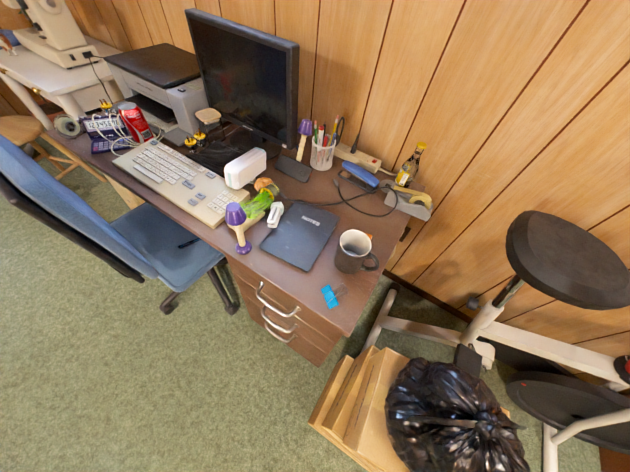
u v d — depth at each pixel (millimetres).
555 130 641
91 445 909
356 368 768
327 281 604
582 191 695
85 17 1406
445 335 1009
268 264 616
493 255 990
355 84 839
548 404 934
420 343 1260
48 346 1083
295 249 637
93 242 598
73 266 1314
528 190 767
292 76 621
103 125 814
